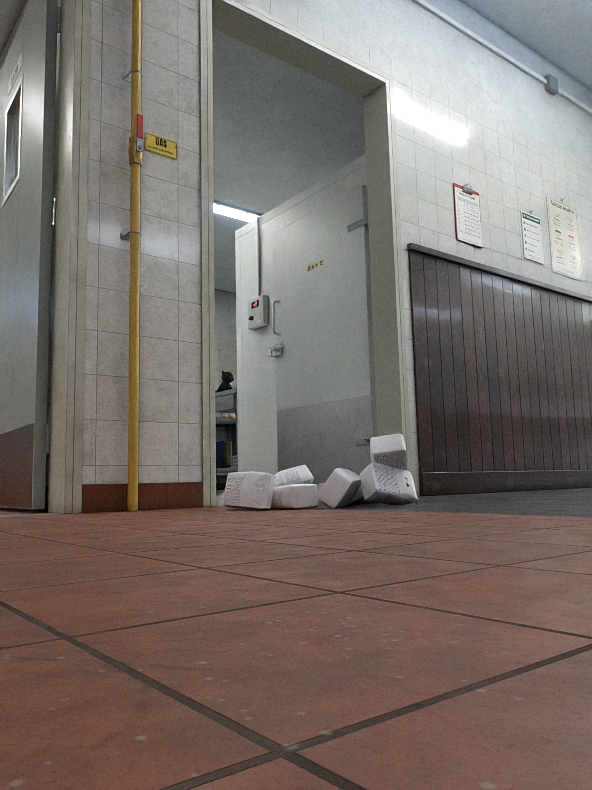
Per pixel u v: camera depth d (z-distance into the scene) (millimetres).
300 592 479
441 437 3152
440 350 3228
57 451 2102
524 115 4023
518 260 3785
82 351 2111
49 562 713
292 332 4803
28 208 2413
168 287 2343
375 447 1985
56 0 2383
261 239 5371
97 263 2187
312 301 4635
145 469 2205
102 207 2223
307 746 201
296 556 711
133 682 270
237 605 435
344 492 1897
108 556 759
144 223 2314
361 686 258
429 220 3318
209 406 2380
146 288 2288
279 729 215
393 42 3311
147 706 240
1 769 190
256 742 205
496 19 3890
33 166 2385
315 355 4570
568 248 4152
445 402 3202
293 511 1790
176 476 2273
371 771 182
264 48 2946
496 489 3354
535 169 4027
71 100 2210
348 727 215
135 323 2180
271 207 6472
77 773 186
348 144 5295
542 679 261
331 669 282
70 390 2072
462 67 3668
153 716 230
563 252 4107
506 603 419
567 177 4266
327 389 4443
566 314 4021
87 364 2124
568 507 1633
